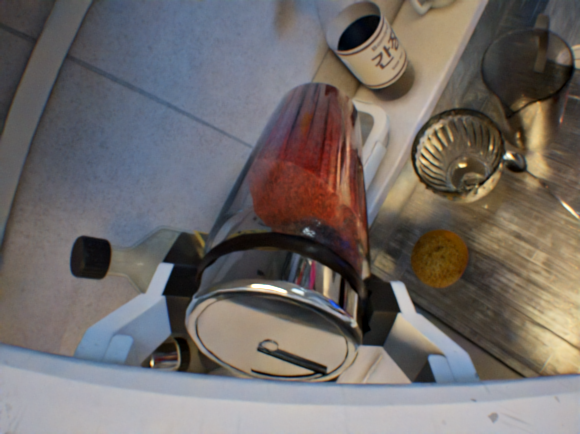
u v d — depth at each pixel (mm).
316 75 386
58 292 292
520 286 370
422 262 415
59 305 298
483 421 65
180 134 309
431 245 412
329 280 86
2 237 228
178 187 334
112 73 243
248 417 62
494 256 395
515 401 69
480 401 69
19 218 241
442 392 71
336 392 69
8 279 253
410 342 101
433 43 383
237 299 84
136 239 328
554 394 71
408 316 103
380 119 355
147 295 97
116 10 222
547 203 366
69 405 57
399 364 107
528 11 408
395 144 393
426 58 386
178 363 345
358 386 72
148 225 330
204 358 405
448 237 409
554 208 360
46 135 230
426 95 379
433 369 85
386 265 481
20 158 215
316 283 83
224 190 376
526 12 410
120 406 59
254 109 352
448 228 437
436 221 448
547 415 66
